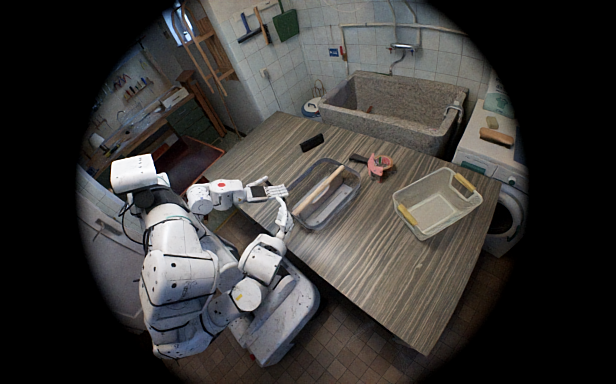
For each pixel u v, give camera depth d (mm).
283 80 1871
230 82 2079
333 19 1428
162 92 2708
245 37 1403
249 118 2453
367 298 694
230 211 2233
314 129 1377
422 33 1103
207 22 1474
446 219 774
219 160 1472
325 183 919
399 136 1149
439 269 678
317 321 1366
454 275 650
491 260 1246
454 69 1131
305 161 1209
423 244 748
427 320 597
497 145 850
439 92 1218
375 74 1516
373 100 1628
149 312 330
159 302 329
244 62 1526
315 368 1188
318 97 2027
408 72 1369
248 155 1407
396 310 644
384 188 948
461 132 1405
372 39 1360
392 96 1485
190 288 375
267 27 1516
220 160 1468
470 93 1162
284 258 1329
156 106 2732
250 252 508
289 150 1315
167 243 390
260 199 784
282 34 1590
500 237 1033
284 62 1788
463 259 670
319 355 1231
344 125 1411
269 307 1082
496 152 830
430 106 1327
